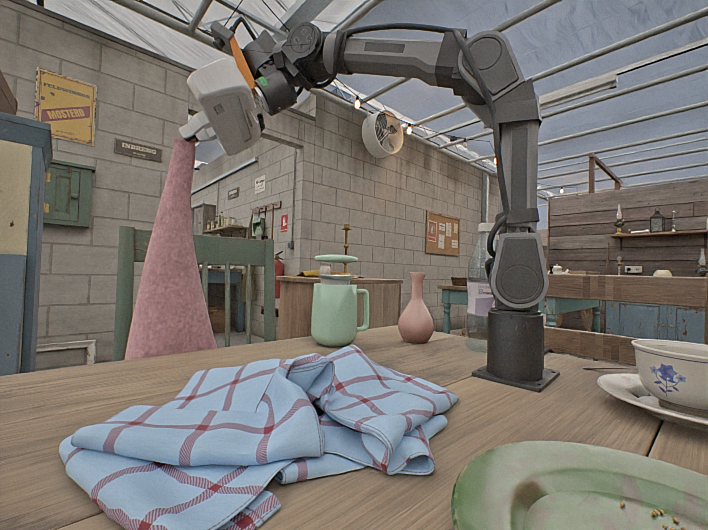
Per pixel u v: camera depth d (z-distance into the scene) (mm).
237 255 889
